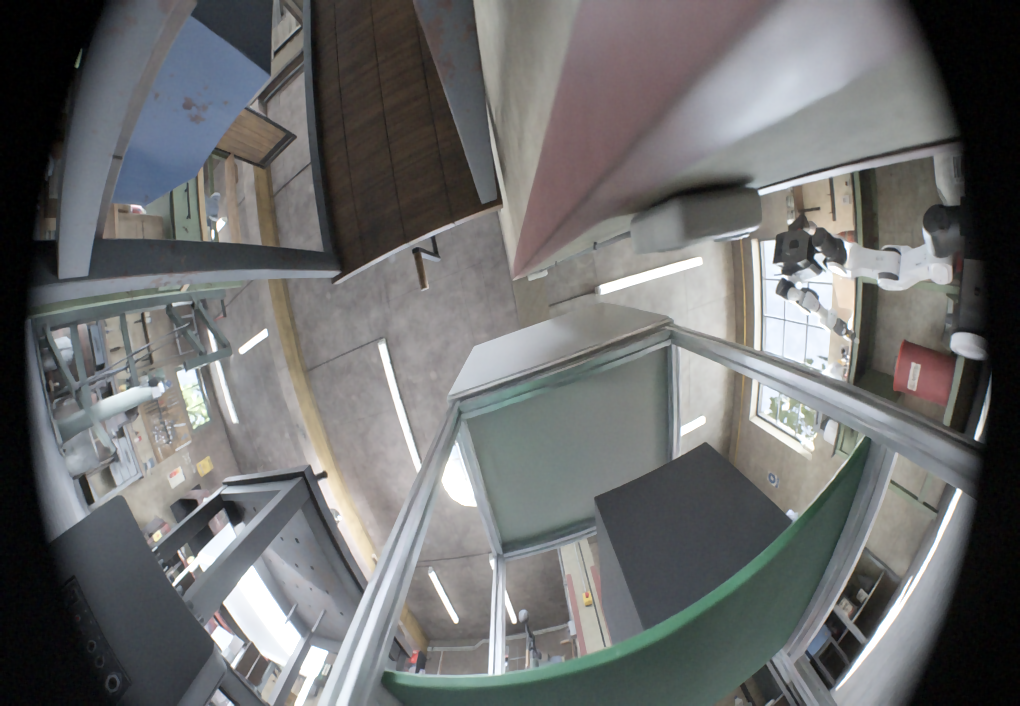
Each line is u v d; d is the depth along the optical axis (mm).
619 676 158
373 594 229
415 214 636
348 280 2424
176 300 1080
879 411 108
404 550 289
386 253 656
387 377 2531
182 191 519
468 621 3469
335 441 2808
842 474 130
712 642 160
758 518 244
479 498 788
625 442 783
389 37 521
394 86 558
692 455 424
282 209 2236
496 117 438
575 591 1749
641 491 415
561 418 765
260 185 1974
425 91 565
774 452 1954
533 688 157
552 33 87
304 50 480
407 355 2581
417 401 2679
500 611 634
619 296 2452
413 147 599
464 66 195
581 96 79
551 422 767
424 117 582
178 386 2032
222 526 1825
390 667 888
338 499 2711
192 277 212
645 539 329
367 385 2650
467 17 143
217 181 2067
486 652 3323
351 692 129
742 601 147
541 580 3224
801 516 142
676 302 2452
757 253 1993
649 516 361
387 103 568
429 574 3229
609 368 692
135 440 1142
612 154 71
